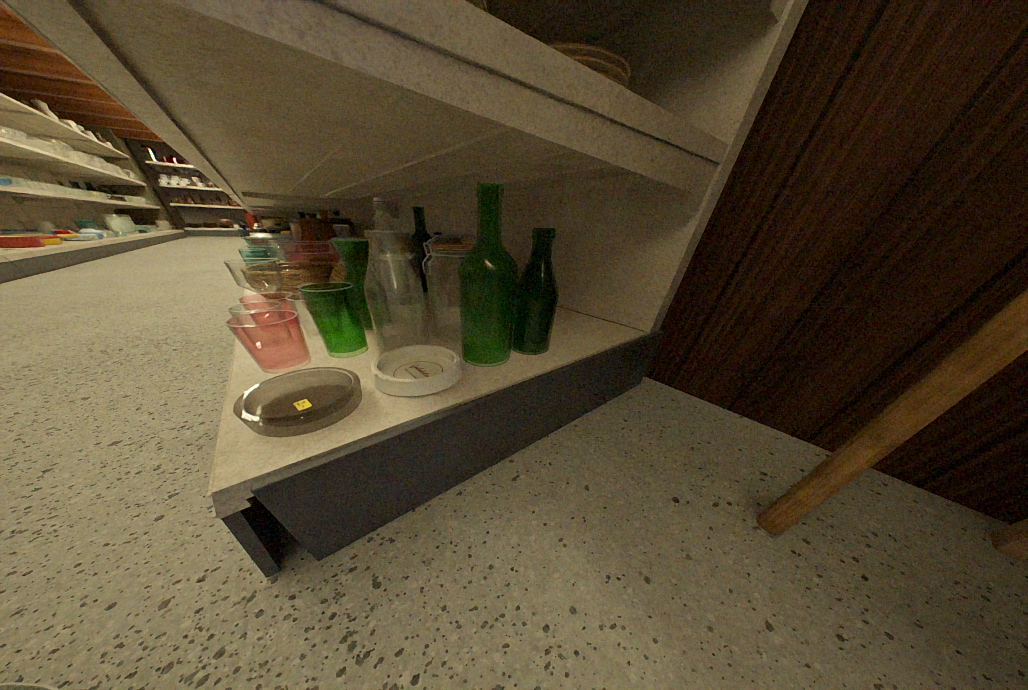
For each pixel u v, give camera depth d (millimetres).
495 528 344
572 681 229
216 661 234
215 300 1259
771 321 485
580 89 216
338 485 261
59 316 1005
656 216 481
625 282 566
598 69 280
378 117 250
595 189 549
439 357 419
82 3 131
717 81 371
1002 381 338
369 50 142
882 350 401
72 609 262
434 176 569
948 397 236
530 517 358
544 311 685
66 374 644
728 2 341
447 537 332
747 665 241
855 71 344
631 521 357
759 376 525
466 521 351
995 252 315
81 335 853
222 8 112
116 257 2446
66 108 3340
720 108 377
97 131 4233
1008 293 317
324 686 223
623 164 288
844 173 375
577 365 425
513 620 264
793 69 379
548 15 410
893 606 282
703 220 450
